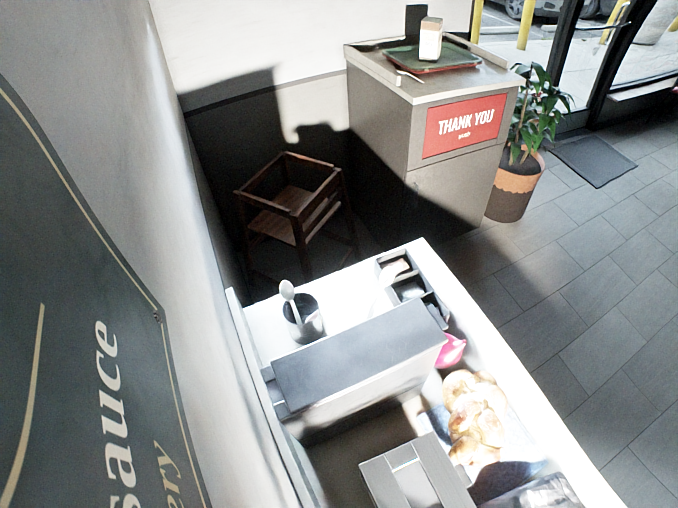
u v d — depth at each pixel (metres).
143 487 0.110
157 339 0.210
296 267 2.150
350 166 2.161
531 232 2.231
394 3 1.499
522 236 2.212
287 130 1.800
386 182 1.763
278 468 0.500
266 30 1.377
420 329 0.536
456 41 1.660
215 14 1.230
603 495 0.538
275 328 0.861
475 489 0.582
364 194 2.114
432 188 1.680
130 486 0.102
